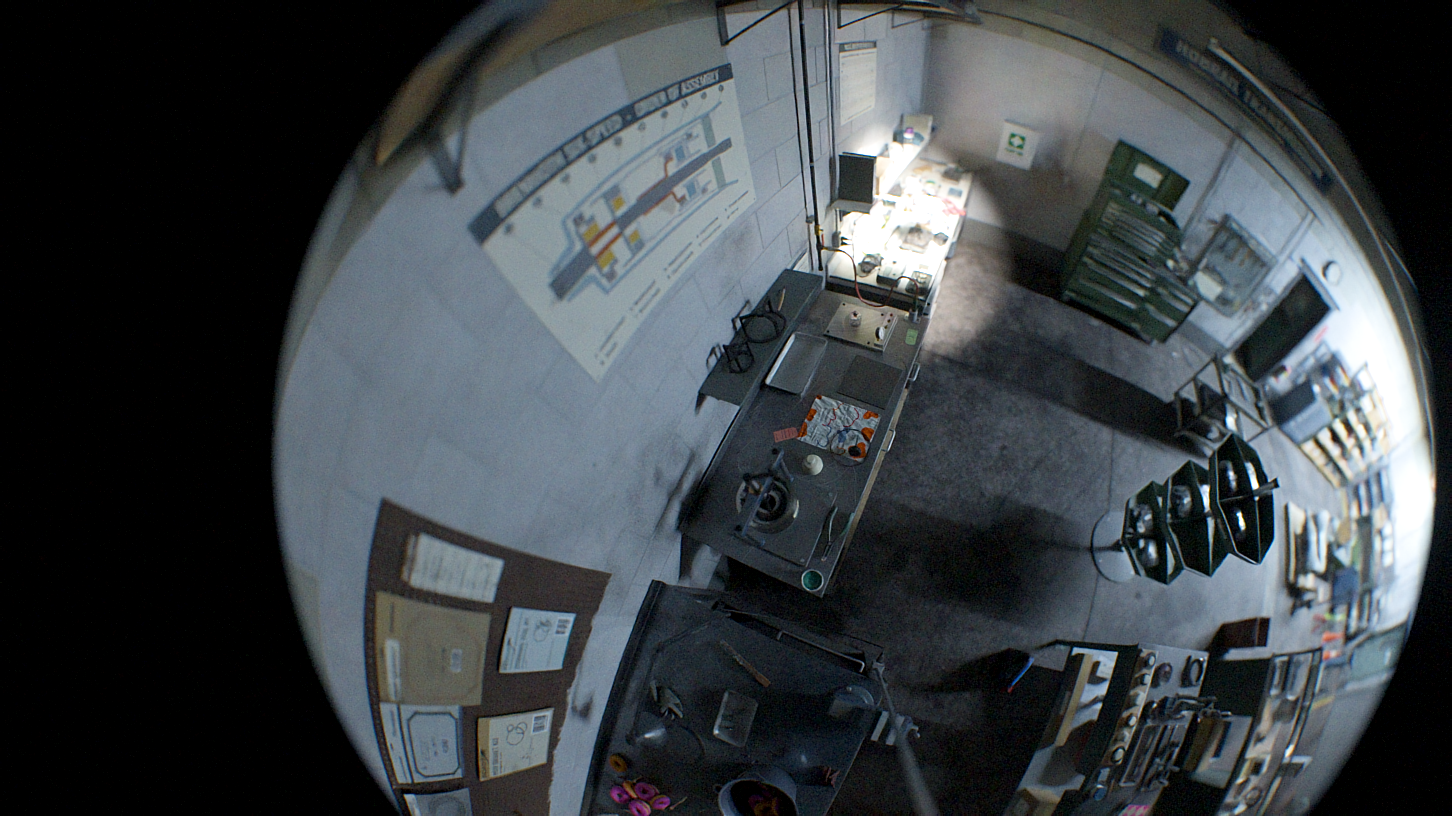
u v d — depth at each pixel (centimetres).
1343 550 142.8
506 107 20.2
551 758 67.7
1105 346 313.1
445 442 40.1
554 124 33.5
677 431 128.0
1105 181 218.6
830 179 161.2
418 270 22.5
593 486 91.5
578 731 90.1
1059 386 290.9
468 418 45.2
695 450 145.2
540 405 65.1
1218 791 70.9
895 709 194.3
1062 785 142.6
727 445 168.3
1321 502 226.8
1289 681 80.5
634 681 122.8
